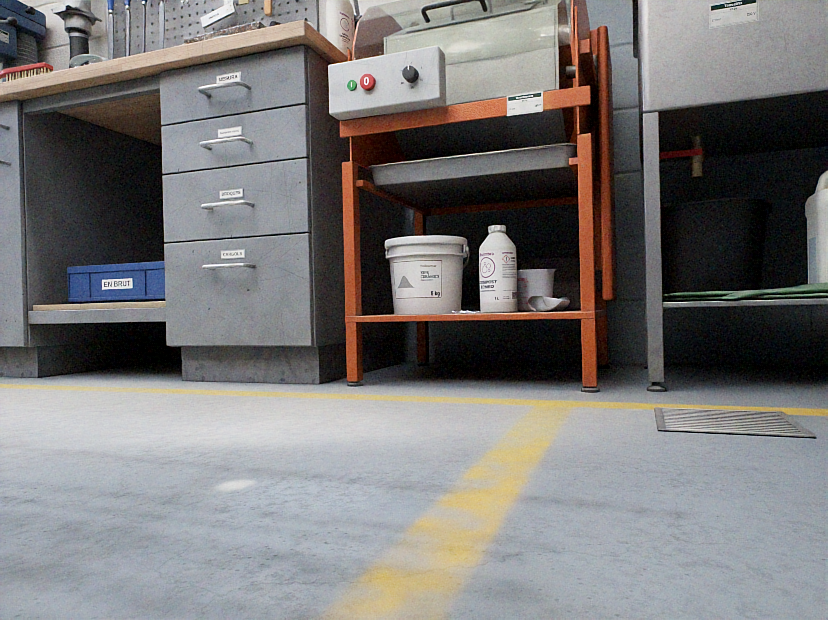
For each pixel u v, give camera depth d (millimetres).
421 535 505
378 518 549
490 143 1616
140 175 2306
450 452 794
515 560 452
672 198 1854
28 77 1791
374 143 1630
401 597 398
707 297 1315
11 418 1147
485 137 1600
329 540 499
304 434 931
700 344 1832
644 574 424
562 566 440
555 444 826
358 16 1971
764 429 877
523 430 924
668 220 1525
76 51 2523
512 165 1433
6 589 425
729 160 1803
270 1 2244
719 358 1814
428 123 1422
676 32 1278
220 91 1600
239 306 1586
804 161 1737
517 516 546
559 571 431
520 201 1908
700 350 1832
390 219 2014
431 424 989
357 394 1361
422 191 1649
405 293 1538
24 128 1874
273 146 1545
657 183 1297
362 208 1809
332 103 1447
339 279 1660
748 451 766
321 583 421
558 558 454
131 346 2260
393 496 612
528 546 477
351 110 1431
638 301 1894
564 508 565
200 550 485
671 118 1347
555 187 1636
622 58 1901
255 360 1629
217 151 1605
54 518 571
